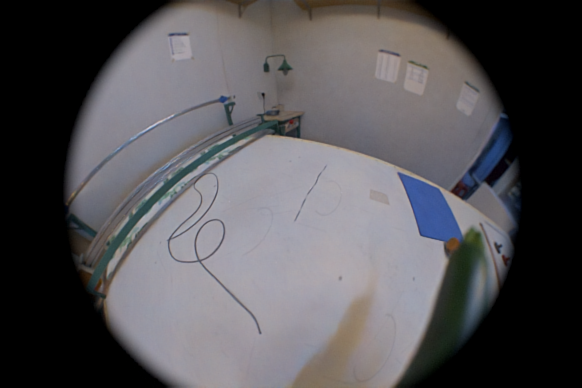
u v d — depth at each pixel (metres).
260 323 0.122
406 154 0.914
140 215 0.187
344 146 1.295
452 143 0.483
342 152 0.494
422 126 0.633
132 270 0.119
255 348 0.088
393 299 0.123
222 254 0.208
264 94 0.963
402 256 0.177
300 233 0.243
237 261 0.200
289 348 0.091
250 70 0.724
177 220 0.262
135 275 0.114
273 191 0.333
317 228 0.249
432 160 0.740
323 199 0.306
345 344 0.087
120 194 0.255
